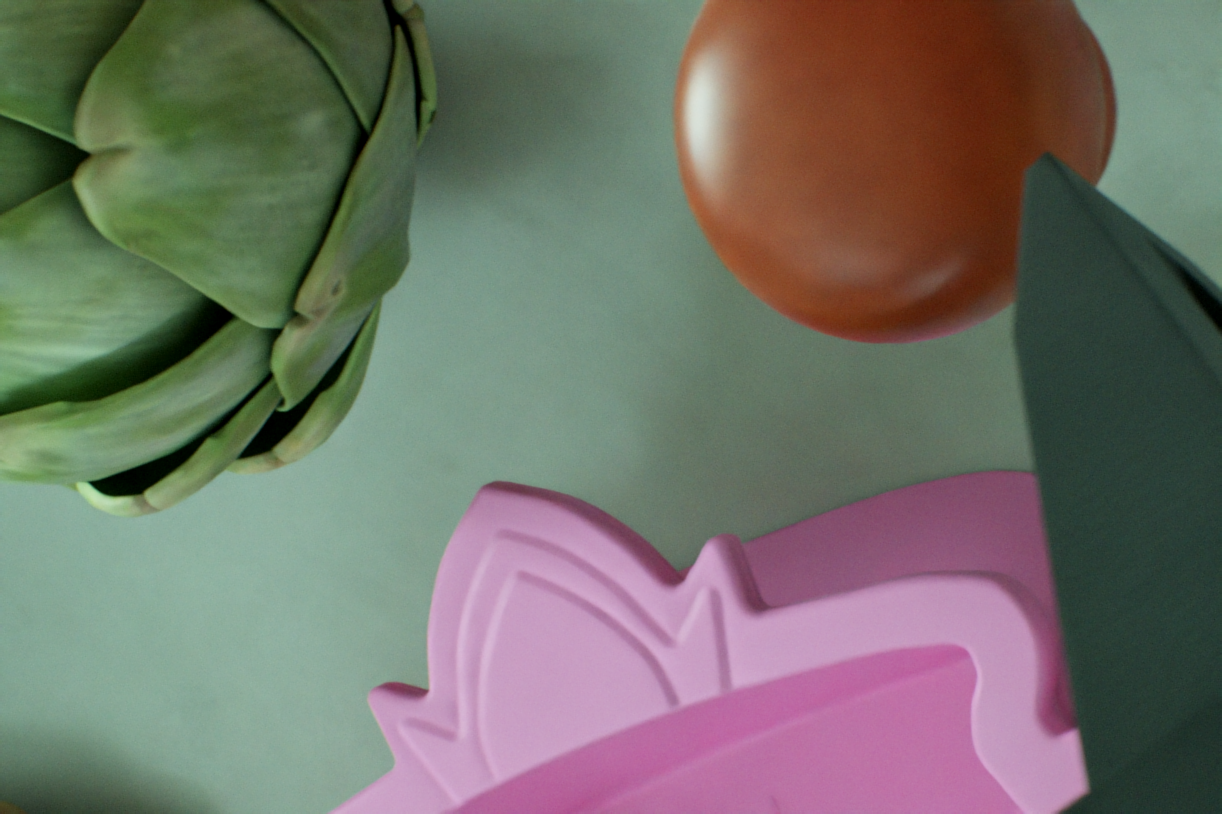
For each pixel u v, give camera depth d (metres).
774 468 0.434
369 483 0.459
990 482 0.421
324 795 0.470
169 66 0.349
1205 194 0.406
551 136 0.441
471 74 0.444
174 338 0.373
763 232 0.206
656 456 0.441
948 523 0.423
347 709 0.466
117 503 0.385
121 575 0.478
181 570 0.474
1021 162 0.199
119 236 0.346
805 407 0.431
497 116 0.443
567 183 0.441
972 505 0.422
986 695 0.372
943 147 0.199
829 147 0.202
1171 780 0.079
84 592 0.481
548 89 0.440
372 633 0.463
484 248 0.447
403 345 0.454
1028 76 0.198
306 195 0.370
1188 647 0.109
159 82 0.347
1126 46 0.407
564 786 0.420
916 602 0.374
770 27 0.203
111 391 0.376
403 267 0.396
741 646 0.384
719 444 0.437
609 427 0.443
